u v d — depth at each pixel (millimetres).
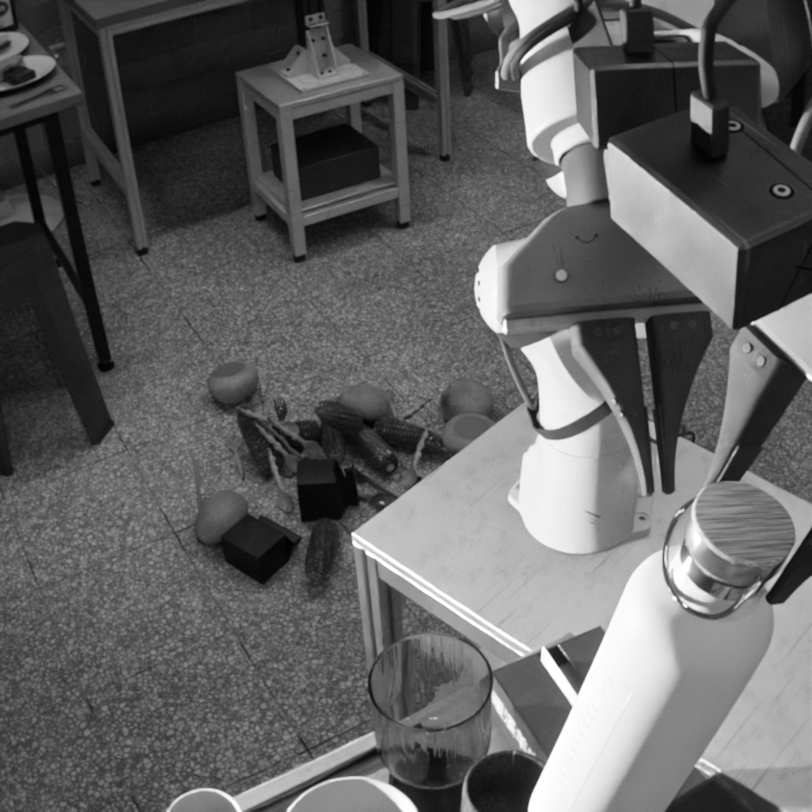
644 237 331
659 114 386
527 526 1361
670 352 509
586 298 508
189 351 2725
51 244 2843
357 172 3031
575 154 522
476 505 1399
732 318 301
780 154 308
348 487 2226
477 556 1329
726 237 287
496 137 3610
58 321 2283
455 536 1358
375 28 3895
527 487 1349
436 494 1419
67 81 2280
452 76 4065
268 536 2101
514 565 1314
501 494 1412
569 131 521
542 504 1324
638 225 331
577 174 521
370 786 857
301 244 2997
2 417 2311
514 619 1248
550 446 1268
